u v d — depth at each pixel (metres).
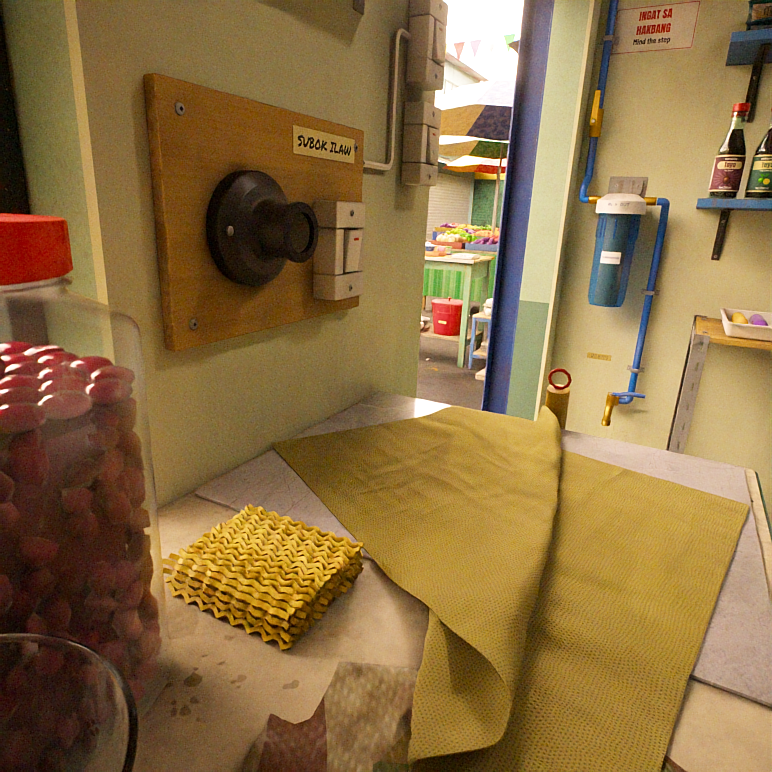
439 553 0.364
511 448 0.543
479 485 0.462
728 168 1.270
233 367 0.474
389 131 0.627
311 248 0.429
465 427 0.576
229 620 0.312
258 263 0.428
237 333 0.452
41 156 0.354
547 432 0.557
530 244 1.622
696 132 1.447
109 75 0.332
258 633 0.304
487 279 4.422
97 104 0.329
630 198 1.451
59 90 0.331
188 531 0.394
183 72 0.377
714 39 1.383
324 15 0.495
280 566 0.327
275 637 0.295
